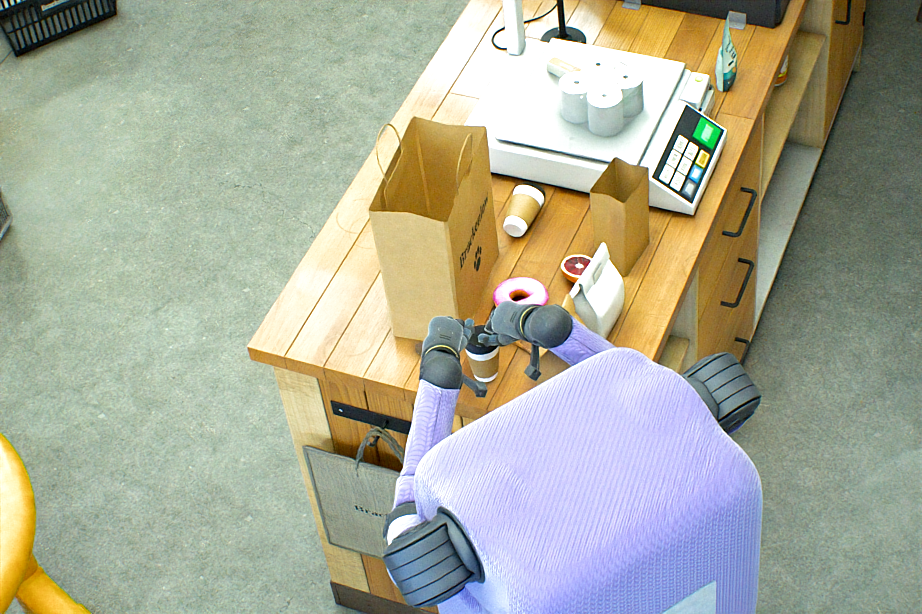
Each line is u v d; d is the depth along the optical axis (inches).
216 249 186.72
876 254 176.18
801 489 156.56
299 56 208.96
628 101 132.23
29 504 113.26
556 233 131.89
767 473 158.27
